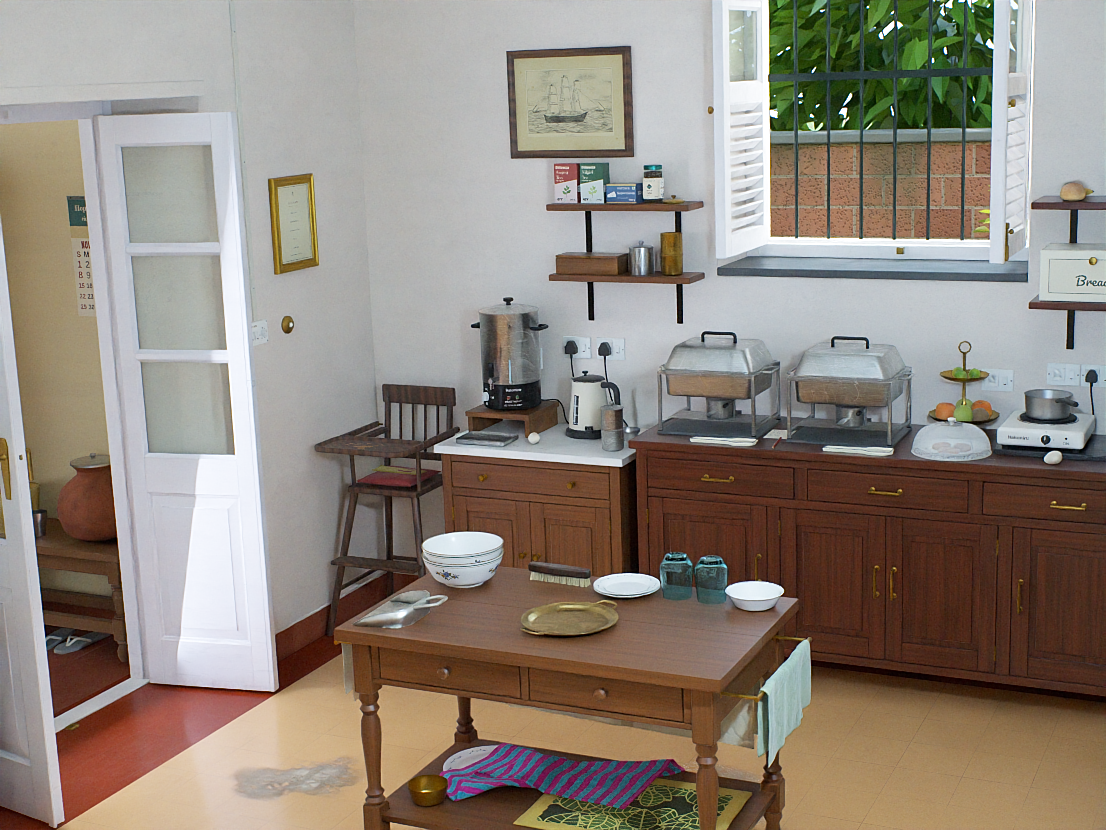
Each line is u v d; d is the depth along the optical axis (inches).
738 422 229.03
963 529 205.48
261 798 195.72
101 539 243.01
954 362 222.04
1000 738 205.18
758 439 219.70
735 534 219.09
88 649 249.51
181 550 227.46
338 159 249.01
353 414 257.05
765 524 216.81
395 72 249.52
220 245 215.98
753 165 234.24
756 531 217.57
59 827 190.00
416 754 206.74
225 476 223.09
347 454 239.39
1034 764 197.36
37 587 184.31
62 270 249.83
